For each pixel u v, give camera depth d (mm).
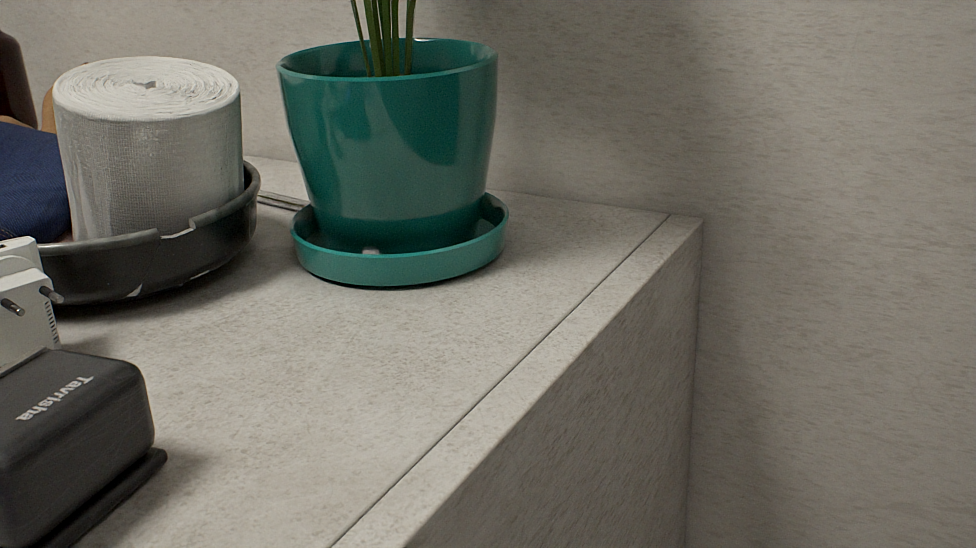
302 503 384
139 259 540
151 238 535
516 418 439
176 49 874
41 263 525
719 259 689
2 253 478
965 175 589
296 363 495
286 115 576
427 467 404
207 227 563
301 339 521
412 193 563
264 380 480
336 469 405
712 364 724
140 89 564
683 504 766
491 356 495
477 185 594
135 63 603
